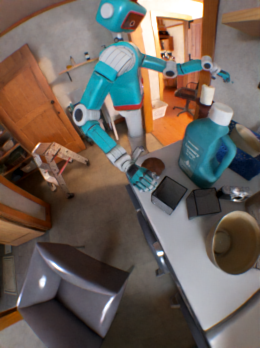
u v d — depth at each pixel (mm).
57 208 1548
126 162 332
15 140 1527
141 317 566
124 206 1371
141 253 1016
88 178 1742
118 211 1350
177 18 848
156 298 681
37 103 1195
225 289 142
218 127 195
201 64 317
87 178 1747
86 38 967
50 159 1192
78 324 329
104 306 450
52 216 1484
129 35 757
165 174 416
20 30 491
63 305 458
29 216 1073
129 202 1387
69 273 453
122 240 1140
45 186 1872
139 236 1129
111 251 1087
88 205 1479
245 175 300
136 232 1162
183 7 668
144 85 1317
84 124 376
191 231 283
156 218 336
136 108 458
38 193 1817
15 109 1072
